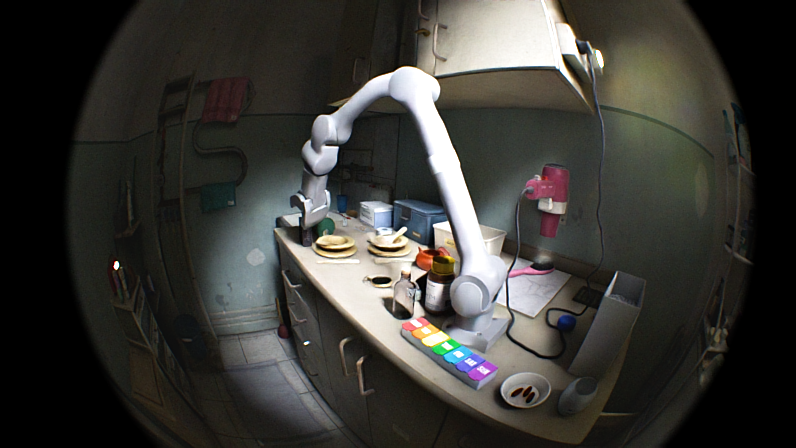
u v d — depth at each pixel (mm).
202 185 1076
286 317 1640
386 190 1338
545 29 335
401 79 417
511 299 562
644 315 451
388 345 414
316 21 1313
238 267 1371
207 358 945
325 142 554
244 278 1405
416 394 394
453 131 1028
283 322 1527
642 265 491
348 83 868
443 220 931
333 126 542
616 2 262
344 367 542
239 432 510
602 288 580
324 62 1461
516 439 204
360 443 771
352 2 845
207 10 630
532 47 371
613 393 449
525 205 828
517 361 361
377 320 485
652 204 461
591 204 644
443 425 345
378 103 977
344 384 672
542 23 334
